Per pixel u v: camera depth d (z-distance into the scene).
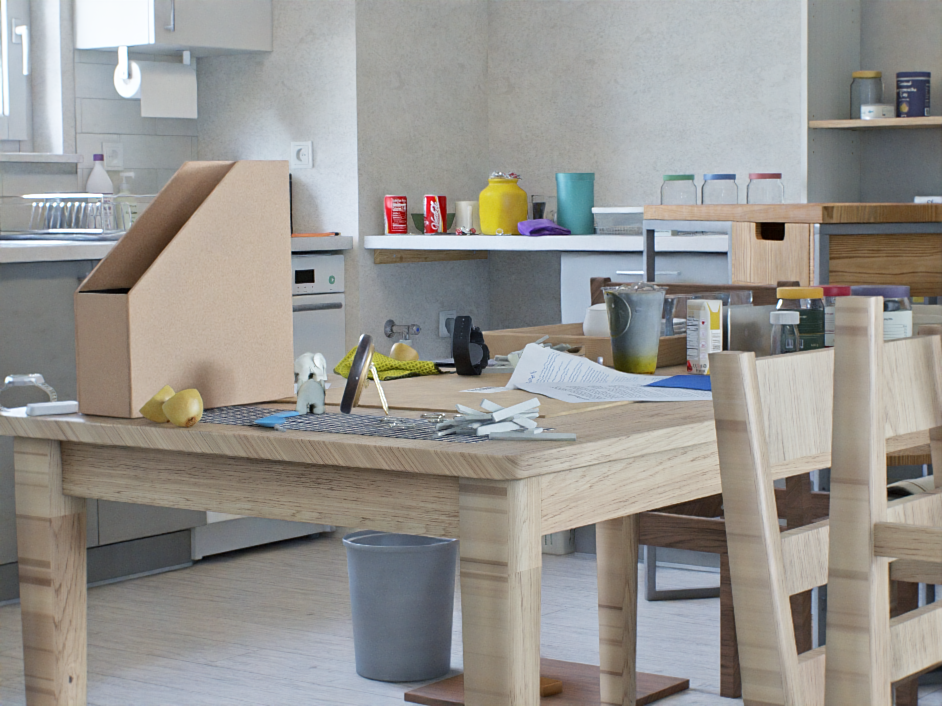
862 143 5.720
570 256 5.637
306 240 5.865
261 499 2.296
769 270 4.314
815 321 3.130
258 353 2.555
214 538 5.757
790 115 5.876
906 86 5.462
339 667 4.431
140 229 2.523
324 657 4.529
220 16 5.979
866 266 4.136
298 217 6.152
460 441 2.144
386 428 2.271
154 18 5.767
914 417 1.854
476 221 6.014
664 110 6.124
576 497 2.206
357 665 4.351
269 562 5.730
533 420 2.348
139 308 2.402
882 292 2.855
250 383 2.546
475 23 6.438
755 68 5.933
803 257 4.146
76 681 2.527
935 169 5.596
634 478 2.298
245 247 2.530
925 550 1.524
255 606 5.108
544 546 5.825
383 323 6.126
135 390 2.402
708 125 6.038
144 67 5.883
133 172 6.035
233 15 6.023
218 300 2.499
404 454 2.103
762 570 1.598
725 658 4.122
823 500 3.967
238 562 5.734
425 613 4.279
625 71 6.196
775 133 5.908
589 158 6.294
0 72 5.905
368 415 2.412
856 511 1.546
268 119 6.198
